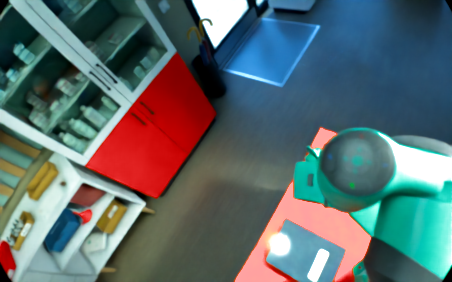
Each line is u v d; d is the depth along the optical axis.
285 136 1.932
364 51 2.071
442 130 1.498
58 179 1.314
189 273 1.653
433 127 1.535
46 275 1.217
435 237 0.179
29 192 1.297
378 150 0.200
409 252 0.188
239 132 2.111
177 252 1.762
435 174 0.192
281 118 2.031
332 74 2.070
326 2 2.589
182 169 2.128
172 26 1.871
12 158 1.239
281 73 2.275
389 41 2.027
